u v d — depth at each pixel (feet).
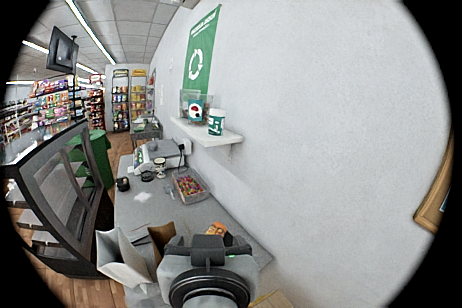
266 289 1.354
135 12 2.810
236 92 1.468
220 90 1.712
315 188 0.865
